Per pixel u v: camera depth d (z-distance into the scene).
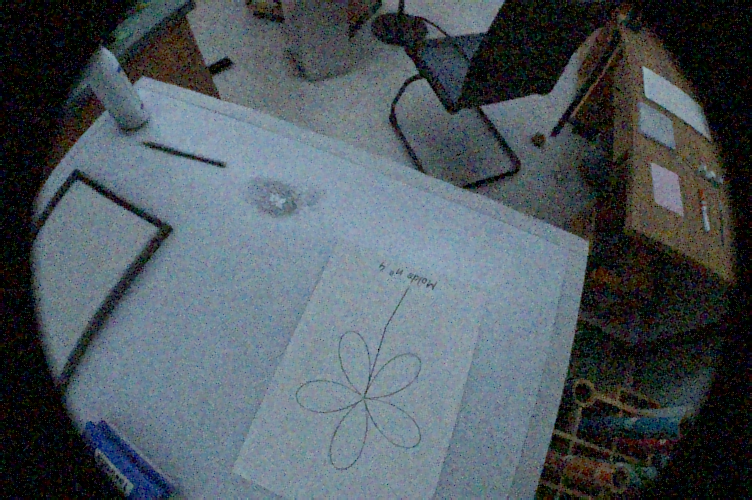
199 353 0.347
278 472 0.301
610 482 0.430
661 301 1.172
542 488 0.998
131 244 0.393
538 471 0.313
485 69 1.012
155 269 0.385
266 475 0.298
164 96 0.520
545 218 1.528
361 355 0.355
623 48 0.982
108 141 0.473
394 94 1.840
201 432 0.312
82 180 0.433
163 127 0.488
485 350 0.367
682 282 1.088
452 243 0.424
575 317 0.389
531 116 1.837
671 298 1.120
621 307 1.238
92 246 0.388
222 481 0.294
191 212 0.423
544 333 0.379
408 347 0.362
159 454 0.298
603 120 1.633
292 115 1.726
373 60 1.974
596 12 0.828
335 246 0.411
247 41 2.024
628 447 0.683
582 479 0.501
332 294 0.383
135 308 0.362
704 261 0.601
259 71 1.883
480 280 0.404
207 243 0.405
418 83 1.896
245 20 2.146
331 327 0.367
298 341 0.358
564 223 1.523
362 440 0.319
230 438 0.312
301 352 0.353
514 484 0.307
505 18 0.773
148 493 0.248
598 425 0.696
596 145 1.490
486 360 0.362
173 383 0.331
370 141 1.672
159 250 0.397
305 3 1.430
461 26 2.228
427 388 0.344
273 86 1.825
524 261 0.419
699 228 0.638
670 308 1.105
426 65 1.229
